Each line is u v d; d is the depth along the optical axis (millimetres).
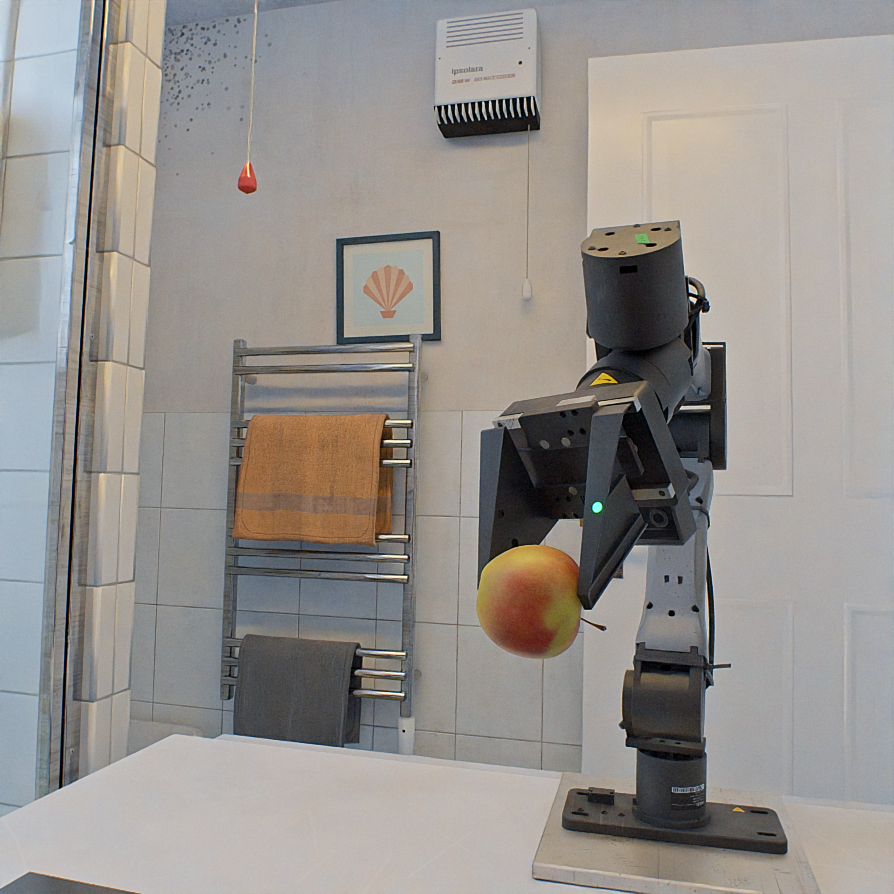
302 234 1975
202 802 743
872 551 1464
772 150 1553
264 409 1966
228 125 2052
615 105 1627
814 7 1711
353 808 740
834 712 1457
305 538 1764
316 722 1737
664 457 430
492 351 1834
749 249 1547
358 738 1778
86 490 1034
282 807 737
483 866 628
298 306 1963
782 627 1487
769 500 1509
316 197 1973
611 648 1551
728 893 570
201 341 2024
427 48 1930
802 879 585
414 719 1729
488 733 1764
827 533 1483
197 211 2055
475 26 1780
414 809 741
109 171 1075
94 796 748
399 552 1845
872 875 618
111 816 704
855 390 1490
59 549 988
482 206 1865
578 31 1839
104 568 1044
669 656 667
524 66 1745
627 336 472
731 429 1530
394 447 1765
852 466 1480
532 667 1751
